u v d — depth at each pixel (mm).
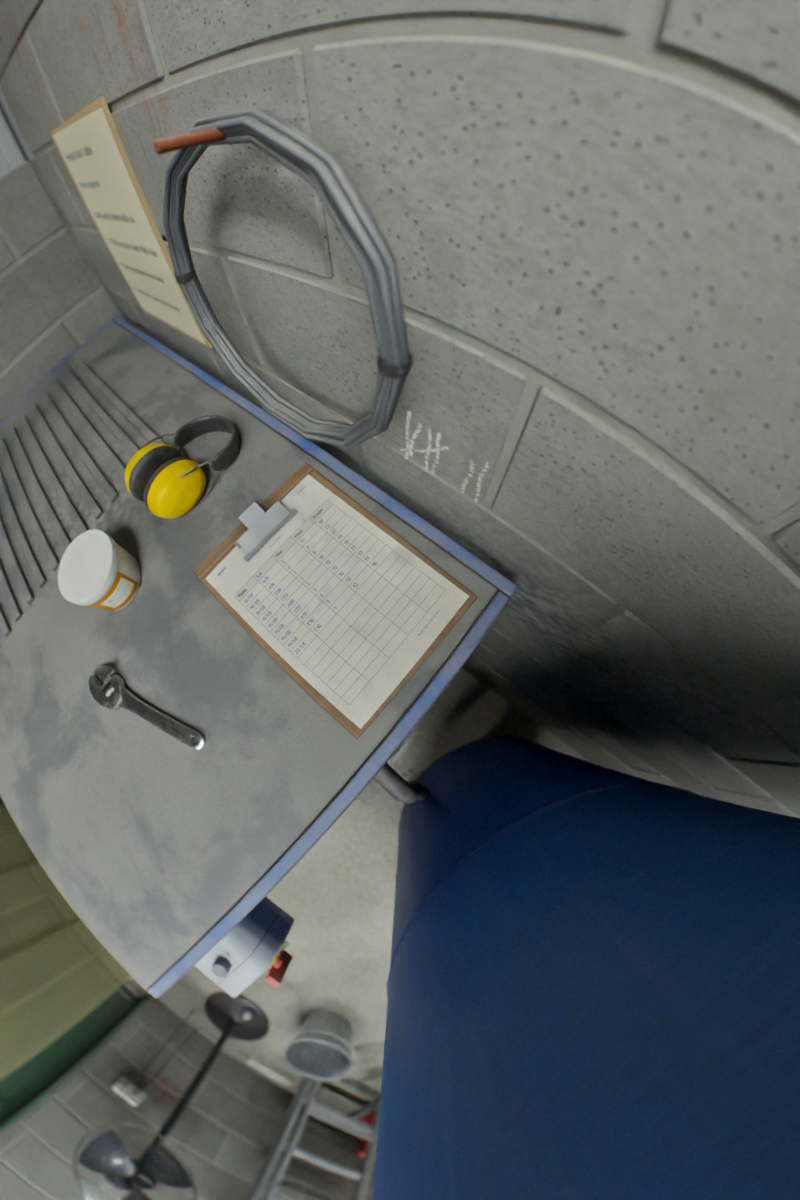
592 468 271
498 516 435
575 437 260
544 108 97
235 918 315
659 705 507
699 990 82
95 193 336
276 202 231
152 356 661
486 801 524
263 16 85
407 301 258
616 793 385
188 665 434
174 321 575
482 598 470
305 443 558
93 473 539
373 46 96
